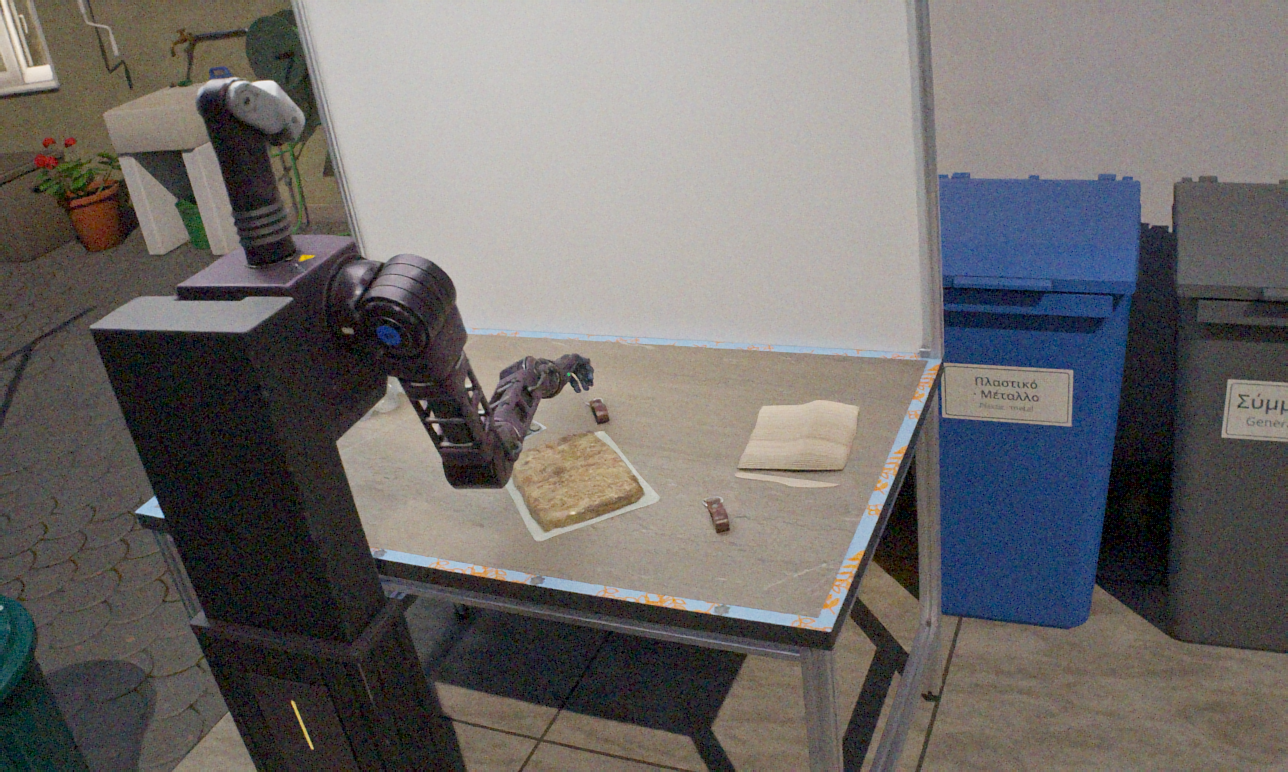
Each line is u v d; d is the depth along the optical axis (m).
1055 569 2.383
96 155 6.569
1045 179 2.453
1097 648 2.393
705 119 1.962
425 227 2.323
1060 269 2.020
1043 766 2.127
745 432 1.854
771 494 1.681
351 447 2.000
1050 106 2.518
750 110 1.920
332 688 1.331
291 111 1.271
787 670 2.492
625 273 2.182
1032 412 2.204
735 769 2.252
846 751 2.250
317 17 2.177
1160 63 2.375
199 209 5.730
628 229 2.132
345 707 1.341
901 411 1.841
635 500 1.711
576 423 1.963
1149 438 2.807
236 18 5.670
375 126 2.250
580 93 2.033
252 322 1.131
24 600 3.150
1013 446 2.264
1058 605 2.430
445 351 1.316
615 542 1.629
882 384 1.931
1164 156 2.467
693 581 1.521
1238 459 2.081
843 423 1.810
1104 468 2.227
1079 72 2.455
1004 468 2.300
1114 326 2.052
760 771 2.237
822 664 1.437
